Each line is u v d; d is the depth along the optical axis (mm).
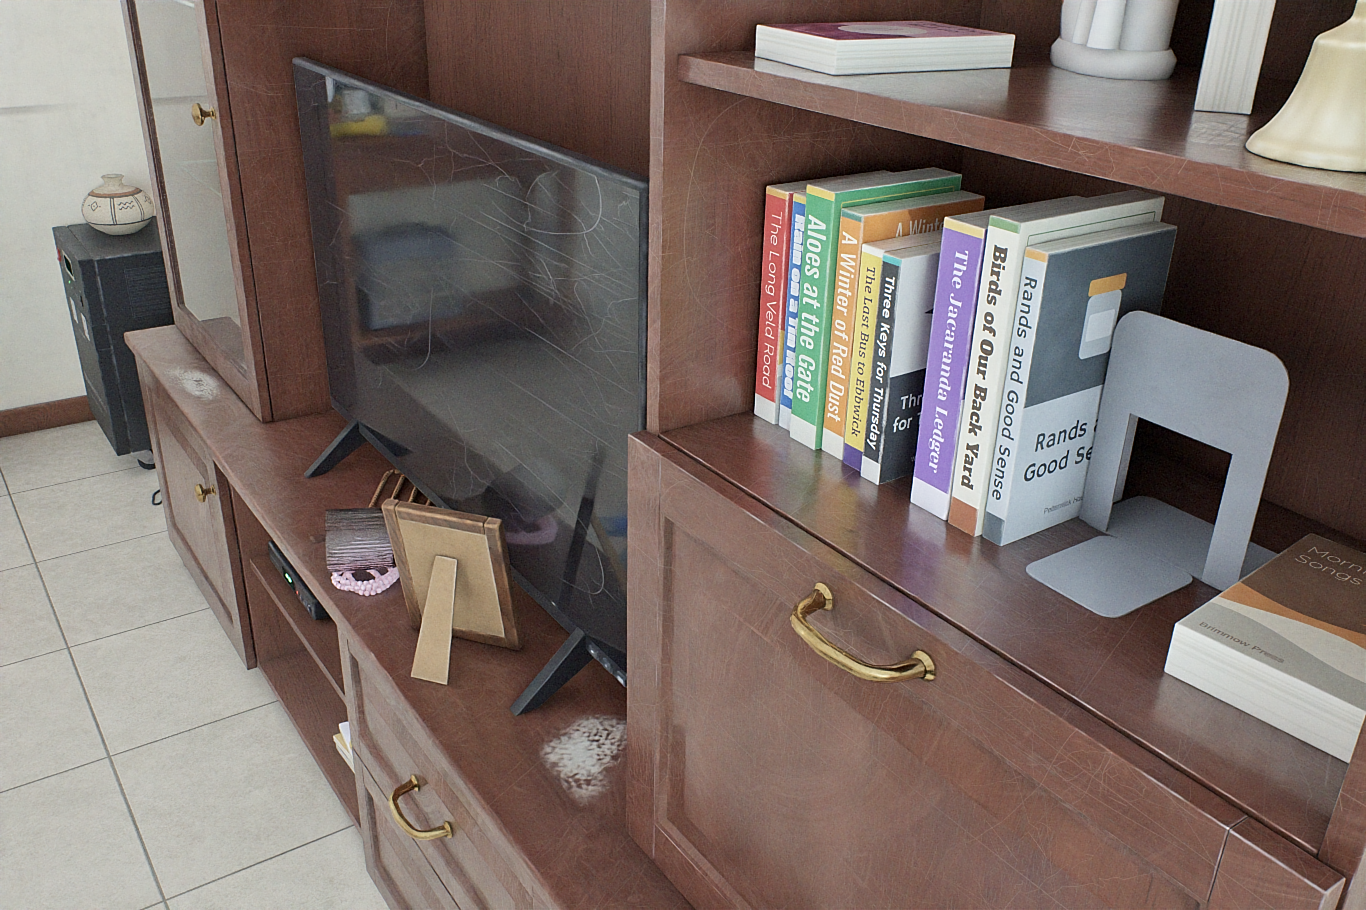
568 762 1273
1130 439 872
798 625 774
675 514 955
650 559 1007
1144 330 783
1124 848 643
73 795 2012
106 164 3197
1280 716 647
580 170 1126
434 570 1396
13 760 2088
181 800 2008
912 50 798
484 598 1419
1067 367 793
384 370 1722
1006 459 803
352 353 1828
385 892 1709
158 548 2764
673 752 1068
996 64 834
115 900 1807
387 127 1501
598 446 1224
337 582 1580
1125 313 809
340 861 1891
